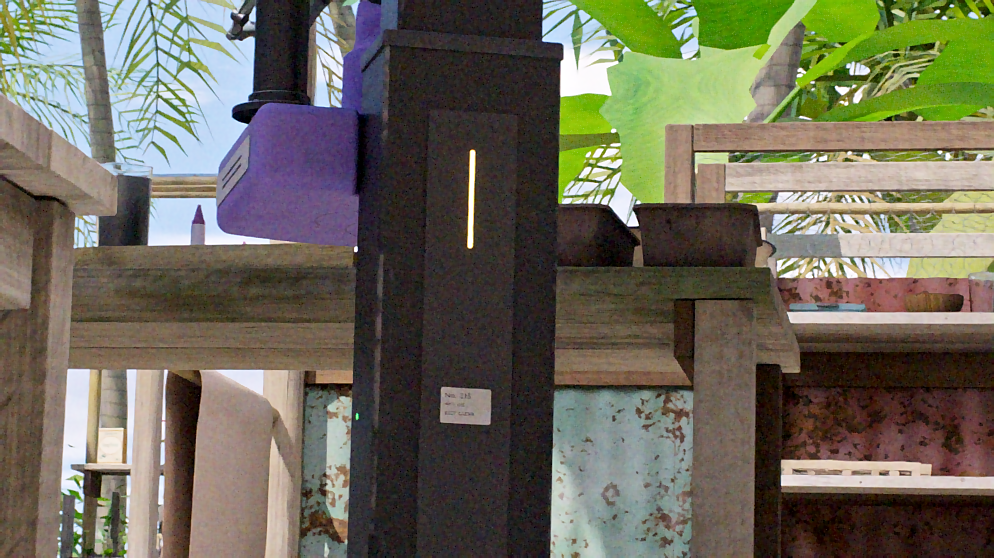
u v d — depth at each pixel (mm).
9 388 1978
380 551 2612
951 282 6102
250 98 2810
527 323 2675
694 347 3134
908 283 6111
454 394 2647
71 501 9358
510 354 2665
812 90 30286
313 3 3404
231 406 5673
